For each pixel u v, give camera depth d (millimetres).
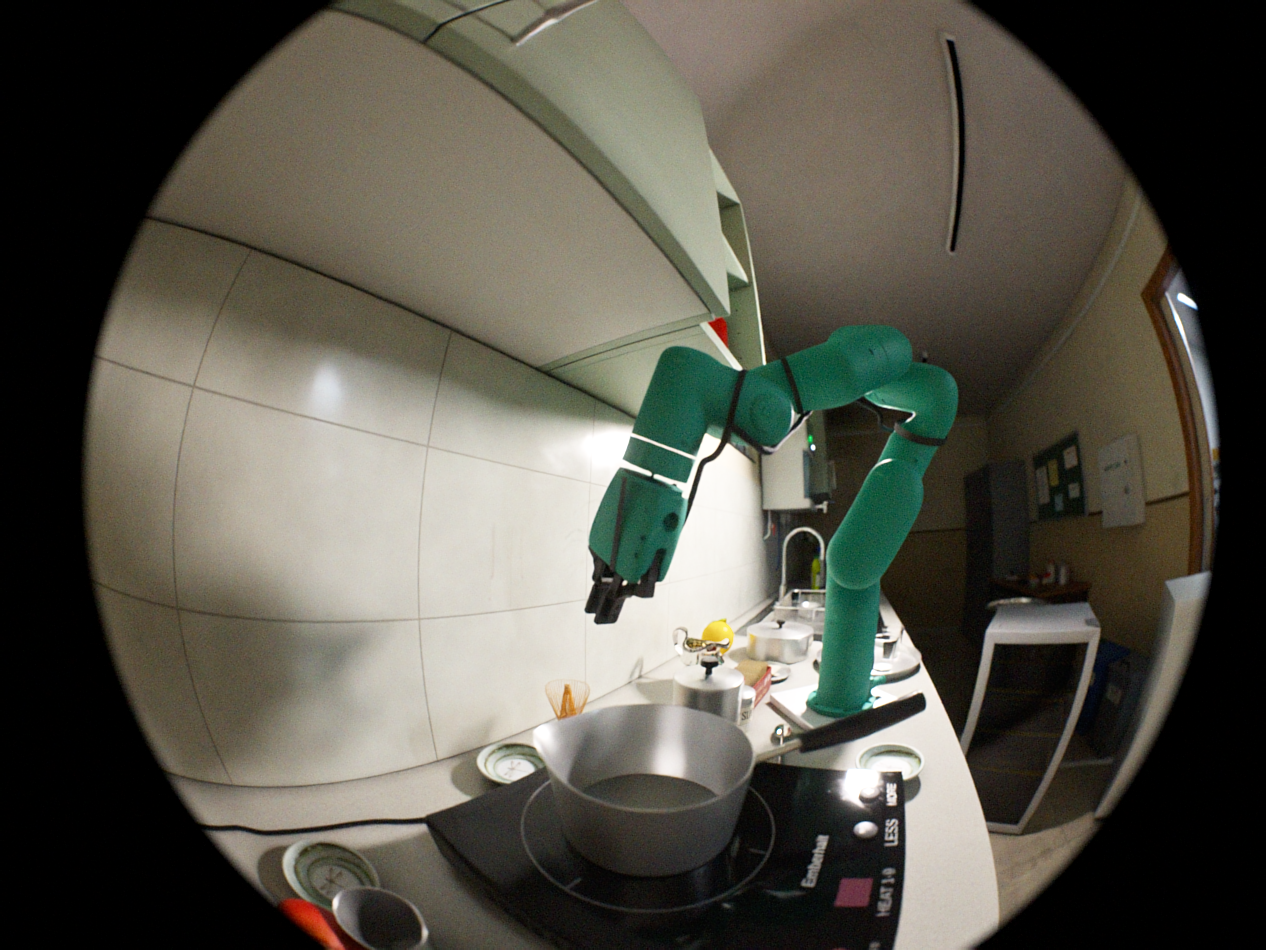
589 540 407
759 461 1713
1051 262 755
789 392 449
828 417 3770
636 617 709
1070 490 1277
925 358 2089
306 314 220
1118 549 654
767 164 962
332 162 112
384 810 173
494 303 351
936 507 3222
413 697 300
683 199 294
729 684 388
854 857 123
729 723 260
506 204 215
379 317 300
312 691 197
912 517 401
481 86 104
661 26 419
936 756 263
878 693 481
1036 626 608
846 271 1498
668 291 342
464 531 401
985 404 2724
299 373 224
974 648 2216
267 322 180
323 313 238
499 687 409
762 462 1692
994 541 2176
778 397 341
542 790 238
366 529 291
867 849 126
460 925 70
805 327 2097
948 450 3212
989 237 888
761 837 175
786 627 848
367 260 237
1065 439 1316
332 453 262
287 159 79
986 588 2239
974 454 3015
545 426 533
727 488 1235
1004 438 2490
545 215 233
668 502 346
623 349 469
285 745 141
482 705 380
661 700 585
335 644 237
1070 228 465
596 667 588
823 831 165
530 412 507
